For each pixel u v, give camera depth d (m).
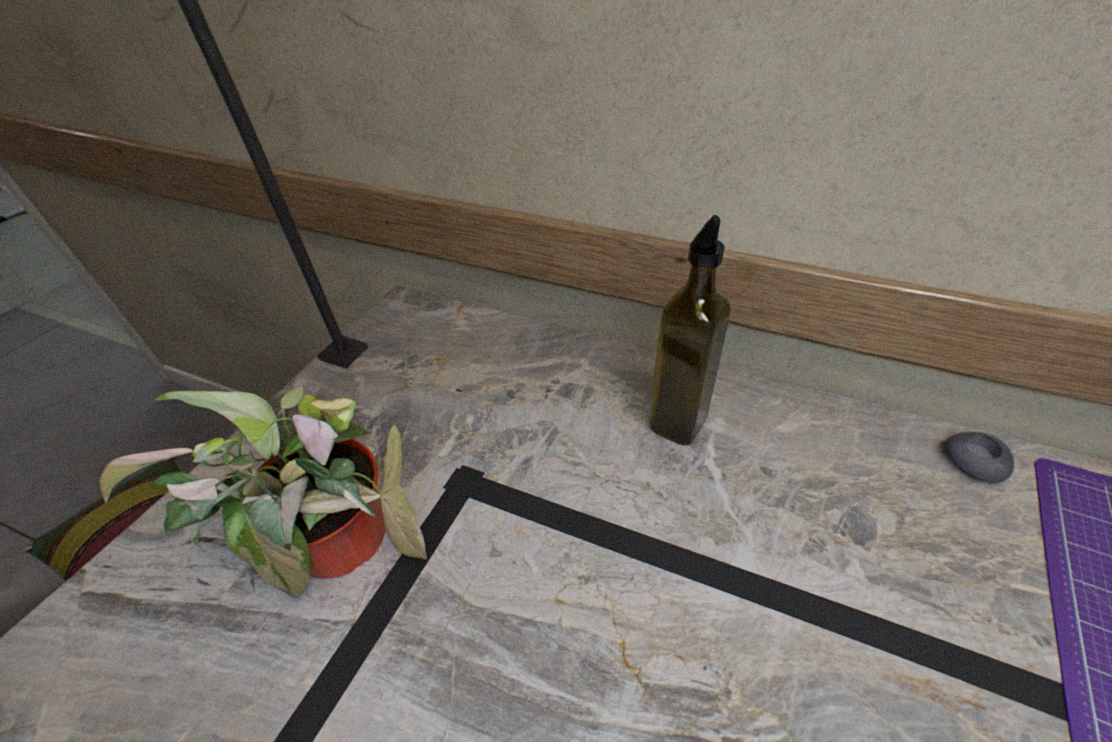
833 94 0.638
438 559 0.653
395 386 0.866
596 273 0.922
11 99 1.297
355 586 0.632
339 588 0.631
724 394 0.830
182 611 0.619
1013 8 0.538
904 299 0.744
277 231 1.229
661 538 0.664
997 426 0.841
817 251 0.769
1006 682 0.543
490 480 0.732
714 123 0.710
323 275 1.271
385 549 0.665
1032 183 0.622
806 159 0.695
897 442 0.755
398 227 1.036
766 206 0.755
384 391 0.859
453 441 0.782
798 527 0.668
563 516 0.690
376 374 0.887
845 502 0.691
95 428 1.938
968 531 0.658
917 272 0.735
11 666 0.585
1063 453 0.734
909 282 0.747
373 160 0.979
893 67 0.601
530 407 0.824
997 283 0.705
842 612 0.594
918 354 0.789
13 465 1.832
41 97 1.246
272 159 1.081
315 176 1.052
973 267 0.704
